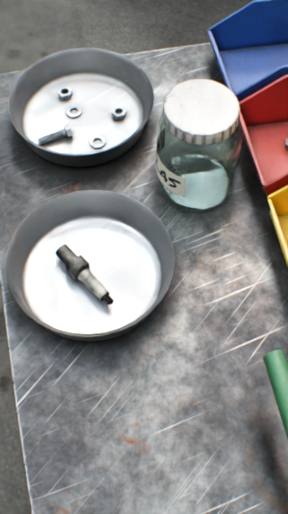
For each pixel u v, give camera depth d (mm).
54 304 687
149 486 607
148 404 643
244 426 632
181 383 652
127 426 633
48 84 822
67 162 755
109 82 824
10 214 740
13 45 2082
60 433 629
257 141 781
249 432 630
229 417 637
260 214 740
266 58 843
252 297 694
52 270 705
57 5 2168
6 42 2089
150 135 790
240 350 668
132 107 806
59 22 2129
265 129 789
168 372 658
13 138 789
